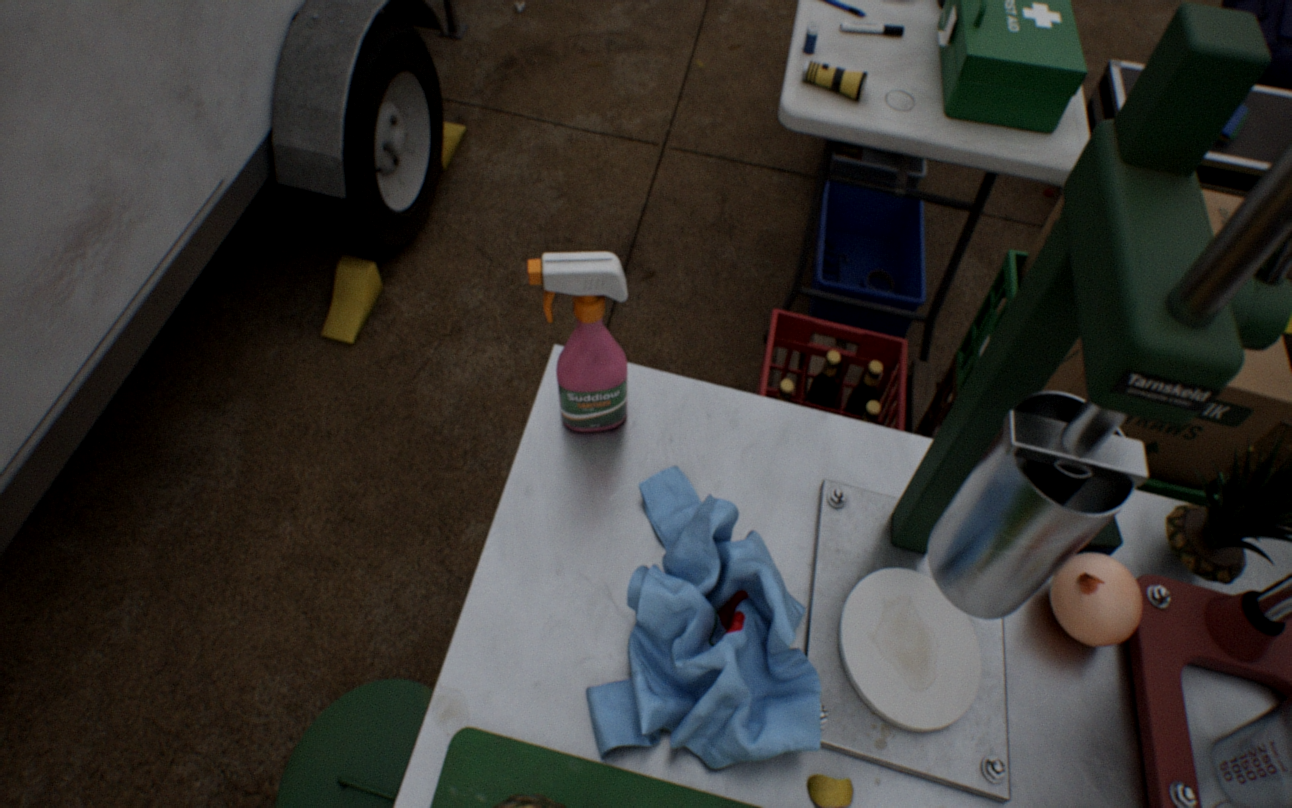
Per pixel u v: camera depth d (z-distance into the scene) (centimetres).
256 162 174.7
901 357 156.7
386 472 185.9
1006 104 139.3
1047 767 68.7
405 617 167.0
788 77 149.8
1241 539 77.5
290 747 152.5
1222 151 204.2
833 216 229.4
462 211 234.4
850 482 83.7
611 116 260.6
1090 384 39.7
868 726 69.0
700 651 69.3
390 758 118.0
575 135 254.8
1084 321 41.6
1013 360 55.2
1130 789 67.9
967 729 69.1
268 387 198.3
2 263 117.5
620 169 246.3
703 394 89.4
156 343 205.0
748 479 83.6
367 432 191.8
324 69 173.3
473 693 70.9
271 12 171.0
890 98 146.8
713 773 67.8
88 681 158.3
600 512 81.0
